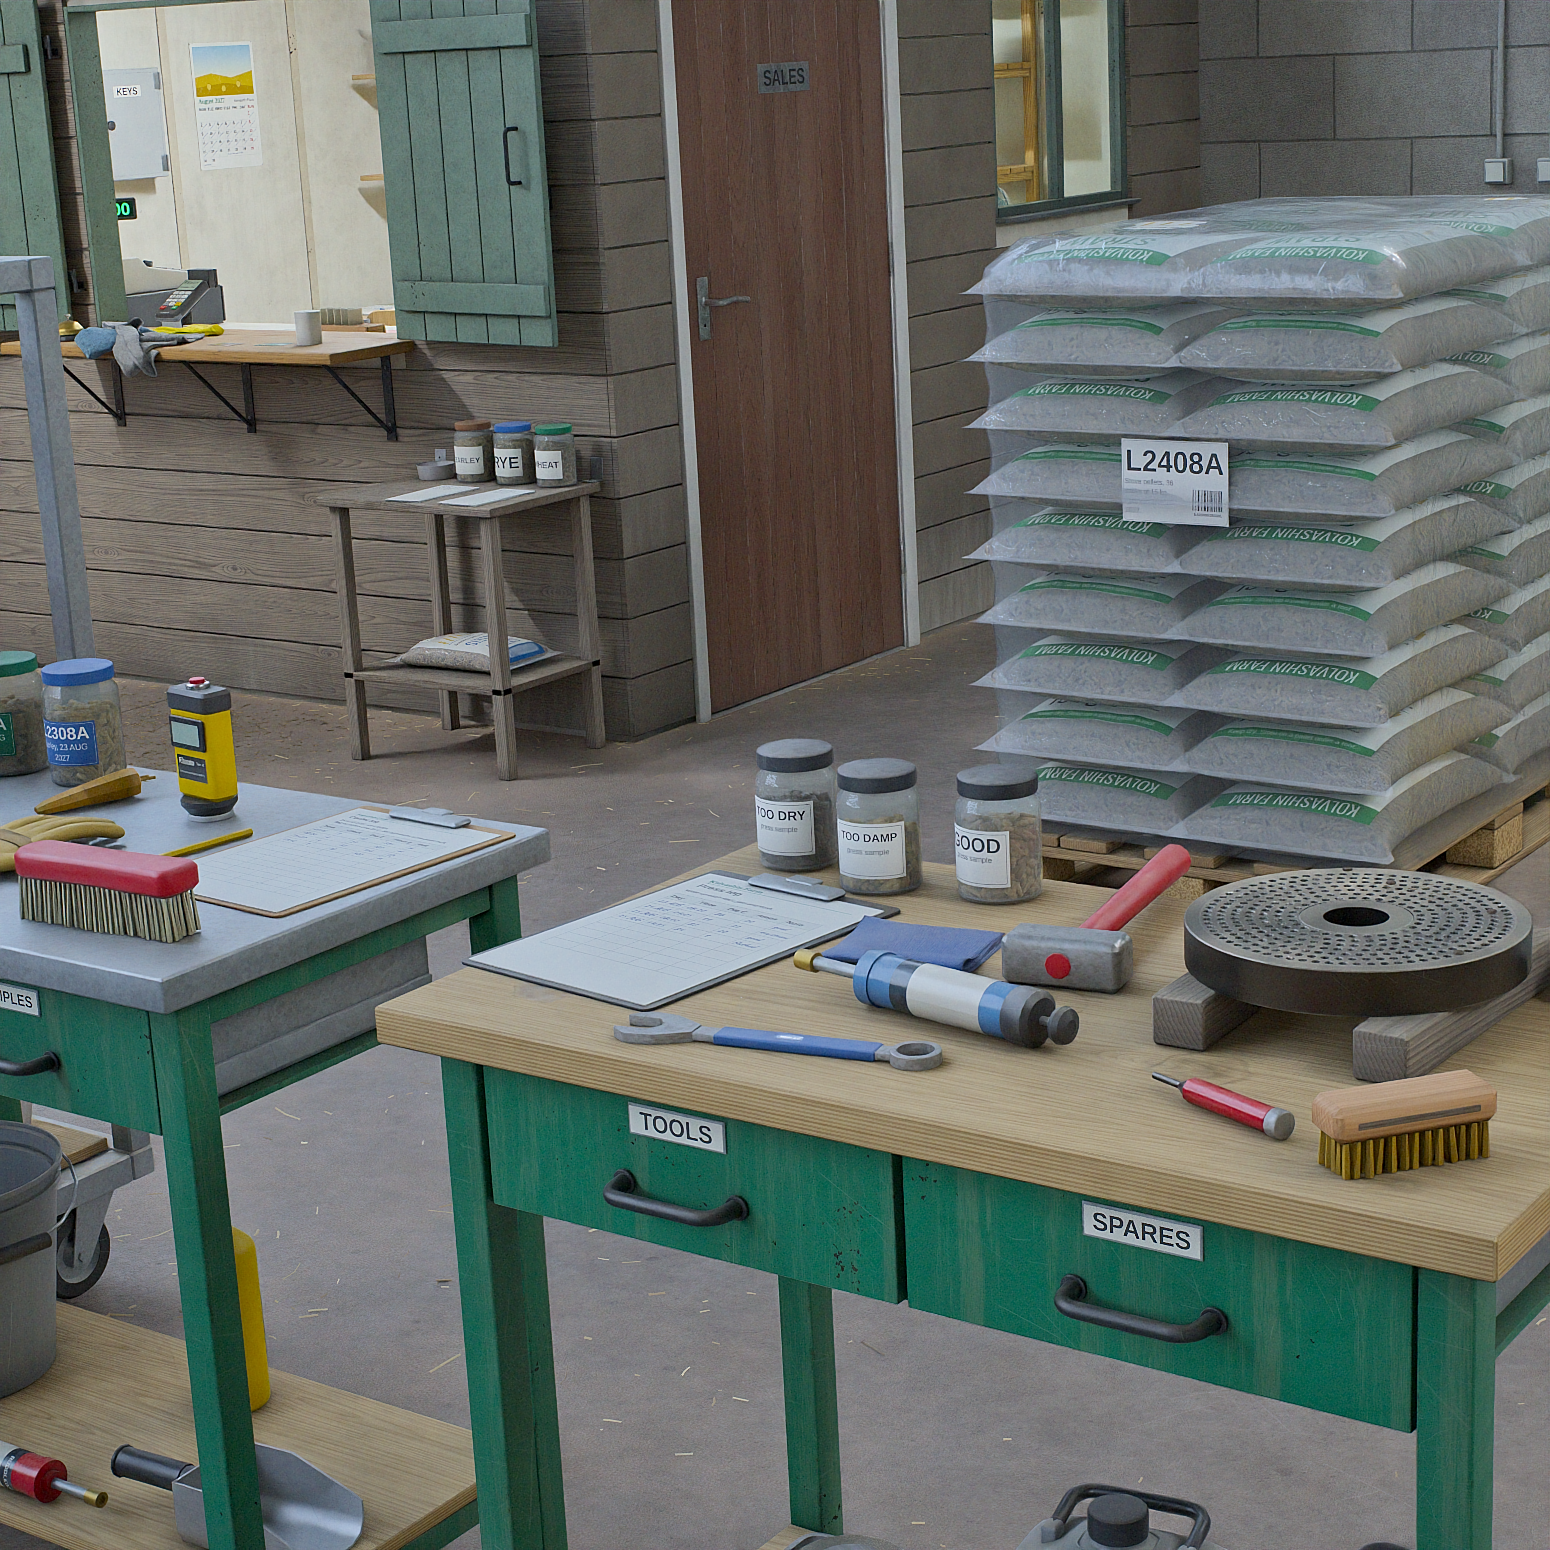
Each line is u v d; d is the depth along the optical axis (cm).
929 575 781.8
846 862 252.1
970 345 786.4
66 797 302.4
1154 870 244.0
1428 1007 203.8
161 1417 311.8
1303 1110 197.7
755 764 657.4
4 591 803.5
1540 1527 311.1
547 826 613.6
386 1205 414.6
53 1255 322.5
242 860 279.4
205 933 257.8
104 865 257.3
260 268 1012.5
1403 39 839.6
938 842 586.5
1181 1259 194.9
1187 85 874.0
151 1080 256.3
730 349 695.6
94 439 766.7
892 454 760.3
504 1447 238.7
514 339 657.2
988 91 779.9
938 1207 206.1
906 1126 200.4
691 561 689.3
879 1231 209.9
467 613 702.8
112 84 937.3
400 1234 404.1
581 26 640.3
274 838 286.8
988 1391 348.6
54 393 360.6
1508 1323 202.0
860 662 758.2
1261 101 870.0
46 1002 262.5
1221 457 496.1
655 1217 222.7
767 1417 344.9
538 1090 226.9
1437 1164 186.9
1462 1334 183.2
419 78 660.0
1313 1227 183.1
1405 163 848.3
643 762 664.5
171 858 257.6
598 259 653.1
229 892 268.8
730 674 710.2
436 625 699.6
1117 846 531.9
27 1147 331.1
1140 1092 202.6
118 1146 386.7
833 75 718.9
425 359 691.0
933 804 615.6
